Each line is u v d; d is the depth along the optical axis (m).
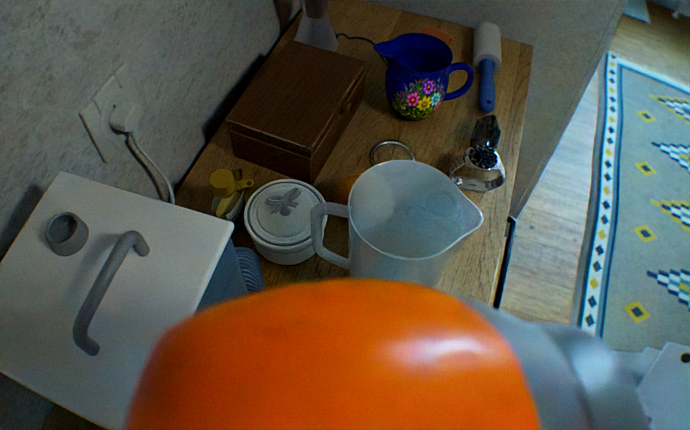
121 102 0.532
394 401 0.097
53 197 0.373
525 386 0.116
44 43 0.404
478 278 0.648
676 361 0.212
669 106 2.065
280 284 0.643
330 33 0.866
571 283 1.573
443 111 0.815
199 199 0.715
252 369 0.098
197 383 0.097
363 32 0.931
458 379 0.107
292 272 0.653
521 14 0.951
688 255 1.618
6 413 0.475
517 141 0.782
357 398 0.096
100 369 0.298
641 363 0.238
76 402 0.285
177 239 0.353
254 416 0.091
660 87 2.138
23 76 0.393
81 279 0.334
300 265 0.658
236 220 0.662
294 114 0.695
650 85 2.142
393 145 0.773
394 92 0.744
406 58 0.787
